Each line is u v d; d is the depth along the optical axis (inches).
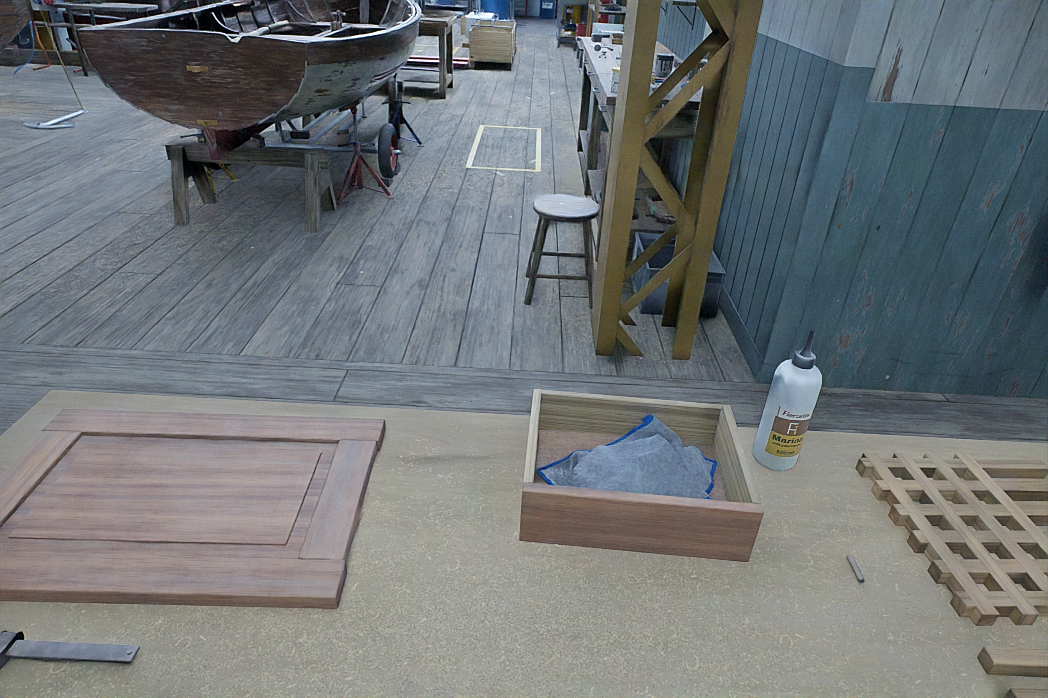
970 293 98.25
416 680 28.00
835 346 103.40
